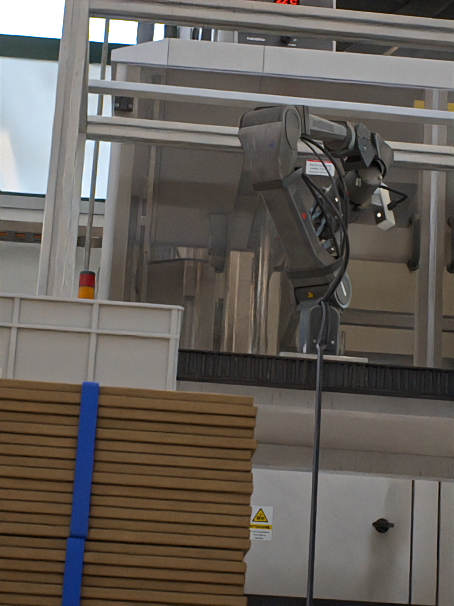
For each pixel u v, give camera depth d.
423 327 3.268
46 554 1.104
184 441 1.136
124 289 4.134
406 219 4.357
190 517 1.123
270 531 3.131
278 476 3.162
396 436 2.836
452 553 3.145
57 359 1.550
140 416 1.139
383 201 2.803
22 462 1.125
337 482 3.167
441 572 3.133
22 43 9.155
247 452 1.140
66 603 1.095
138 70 3.377
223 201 4.204
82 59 2.553
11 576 1.103
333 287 2.496
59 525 1.116
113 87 2.996
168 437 1.136
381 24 2.633
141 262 3.592
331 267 2.521
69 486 1.122
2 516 1.114
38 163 8.985
